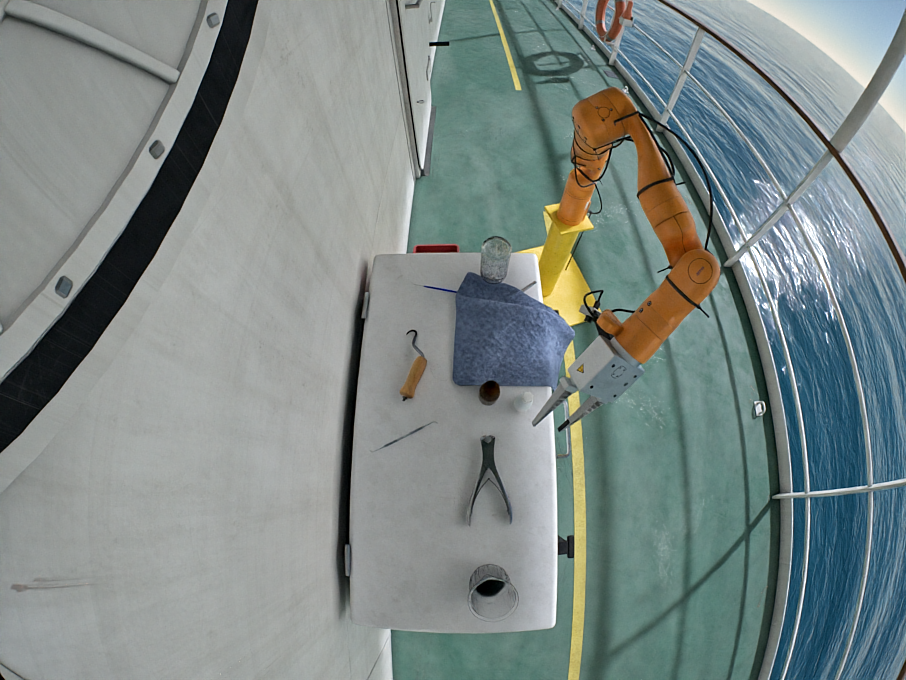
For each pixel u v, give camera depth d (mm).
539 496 699
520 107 2258
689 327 1507
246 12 126
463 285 906
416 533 670
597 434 1322
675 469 1240
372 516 685
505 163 1966
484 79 2467
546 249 1281
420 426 768
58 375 88
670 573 1051
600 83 2512
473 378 796
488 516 684
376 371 822
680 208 422
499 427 765
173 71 103
